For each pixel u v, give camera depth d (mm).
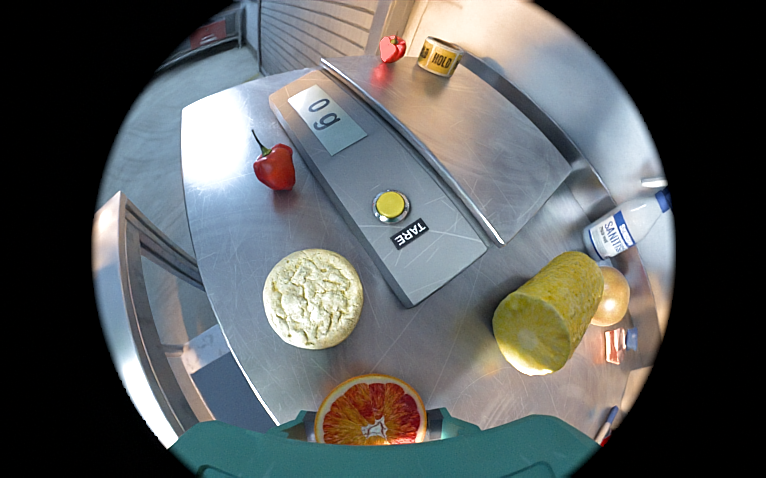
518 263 240
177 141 1133
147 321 141
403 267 171
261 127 226
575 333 123
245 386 598
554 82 281
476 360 183
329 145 195
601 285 159
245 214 182
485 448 68
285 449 70
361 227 178
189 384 679
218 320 143
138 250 168
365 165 189
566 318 125
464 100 247
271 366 143
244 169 199
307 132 201
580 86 238
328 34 653
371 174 187
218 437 64
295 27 806
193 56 1705
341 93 211
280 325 148
